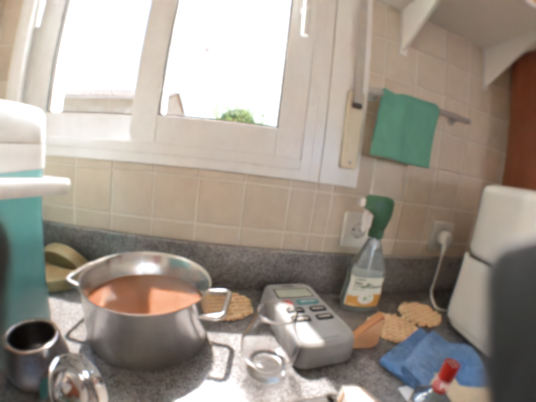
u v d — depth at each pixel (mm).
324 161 563
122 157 525
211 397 275
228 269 570
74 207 537
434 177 602
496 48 511
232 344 387
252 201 570
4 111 217
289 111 552
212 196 561
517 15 373
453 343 373
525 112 520
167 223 562
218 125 544
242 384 305
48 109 534
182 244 551
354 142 544
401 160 521
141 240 542
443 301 572
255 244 588
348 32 517
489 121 593
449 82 563
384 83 552
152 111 526
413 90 559
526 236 306
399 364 339
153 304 375
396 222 612
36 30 480
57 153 507
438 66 553
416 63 547
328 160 564
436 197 613
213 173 553
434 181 606
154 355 295
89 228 533
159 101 526
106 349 286
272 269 579
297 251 586
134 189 543
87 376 237
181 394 272
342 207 591
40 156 295
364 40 500
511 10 368
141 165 536
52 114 531
